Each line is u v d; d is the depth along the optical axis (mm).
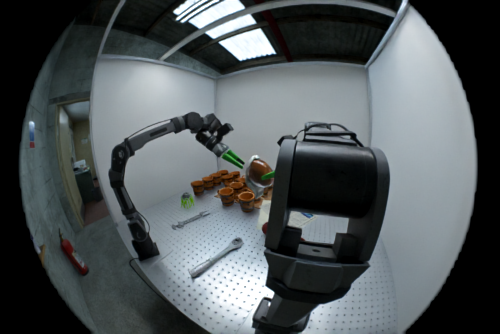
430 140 153
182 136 954
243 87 1057
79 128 2428
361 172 68
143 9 754
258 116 1070
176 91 824
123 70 436
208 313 221
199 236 552
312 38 1917
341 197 73
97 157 422
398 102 321
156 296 636
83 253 605
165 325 396
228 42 2392
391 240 302
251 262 425
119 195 304
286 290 64
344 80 693
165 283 292
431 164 152
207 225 632
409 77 188
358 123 733
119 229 481
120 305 364
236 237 557
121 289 530
